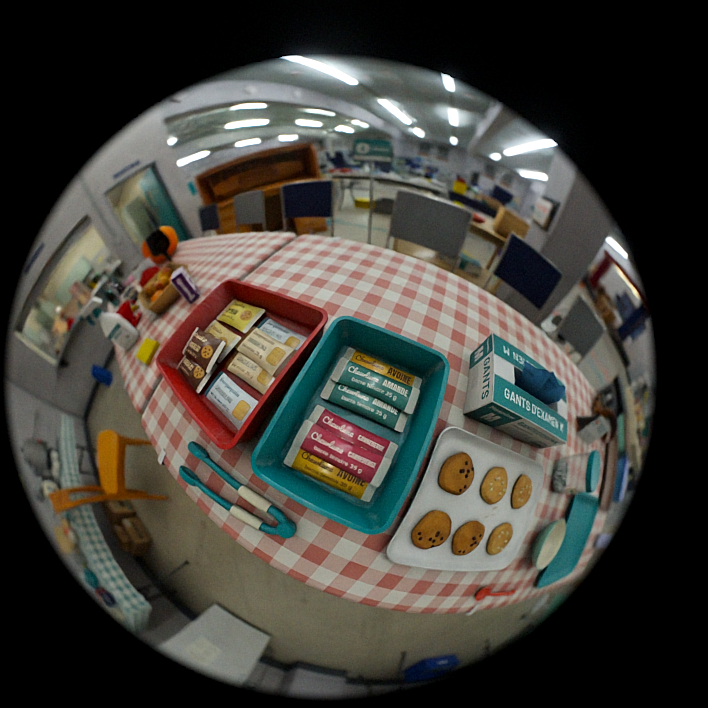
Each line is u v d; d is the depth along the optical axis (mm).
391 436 243
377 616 425
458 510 184
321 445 223
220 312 365
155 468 898
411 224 637
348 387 260
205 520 764
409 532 182
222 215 1268
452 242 593
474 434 215
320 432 232
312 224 1806
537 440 175
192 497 218
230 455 248
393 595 133
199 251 599
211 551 666
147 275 529
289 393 219
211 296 326
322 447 222
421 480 215
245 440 234
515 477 182
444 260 1119
